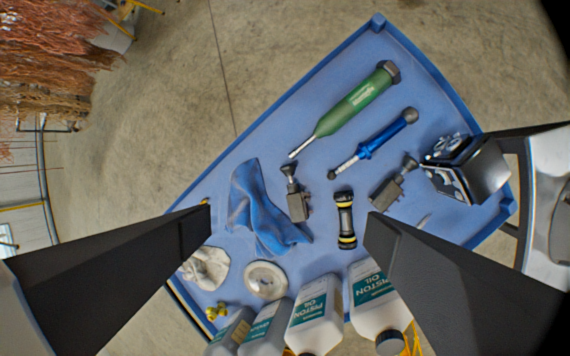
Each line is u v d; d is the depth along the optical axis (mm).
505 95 576
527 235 168
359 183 363
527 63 421
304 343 243
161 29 1649
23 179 3461
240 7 1281
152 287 58
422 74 279
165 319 2114
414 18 788
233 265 510
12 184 3158
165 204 1796
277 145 428
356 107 316
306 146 382
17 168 3327
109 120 2134
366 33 315
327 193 393
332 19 1026
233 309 530
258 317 431
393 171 331
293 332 281
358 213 368
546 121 406
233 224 455
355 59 335
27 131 1813
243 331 421
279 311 397
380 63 287
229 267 516
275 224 427
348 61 342
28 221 3424
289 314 400
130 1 1300
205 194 522
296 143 410
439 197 291
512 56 483
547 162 131
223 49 1384
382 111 328
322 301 314
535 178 152
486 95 653
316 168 398
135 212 2036
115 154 2115
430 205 300
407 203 323
